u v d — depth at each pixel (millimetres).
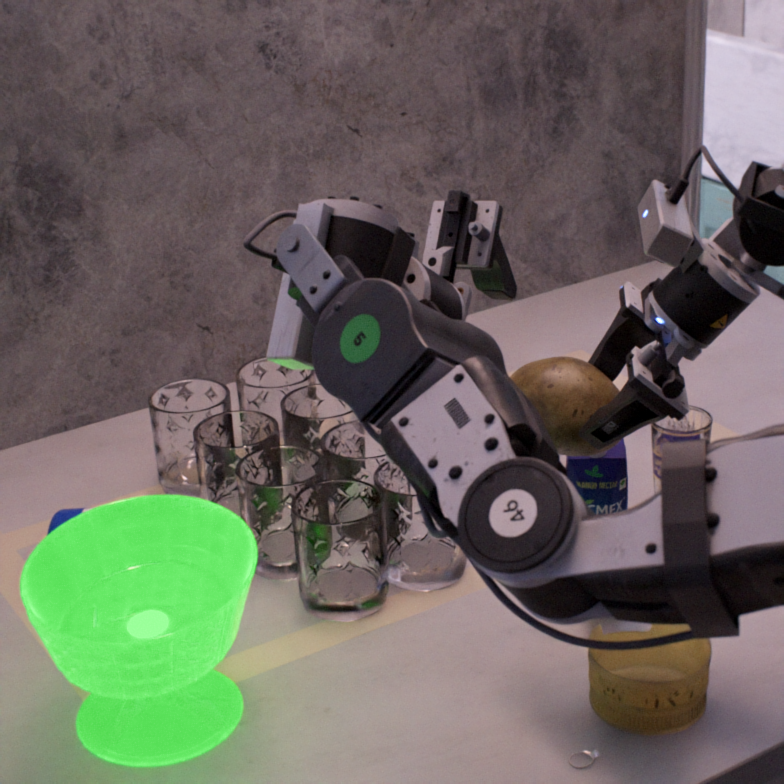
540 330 1934
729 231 1118
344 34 1759
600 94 1982
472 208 1000
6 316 1661
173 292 1757
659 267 2106
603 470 1293
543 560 718
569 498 725
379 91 1809
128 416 1771
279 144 1763
